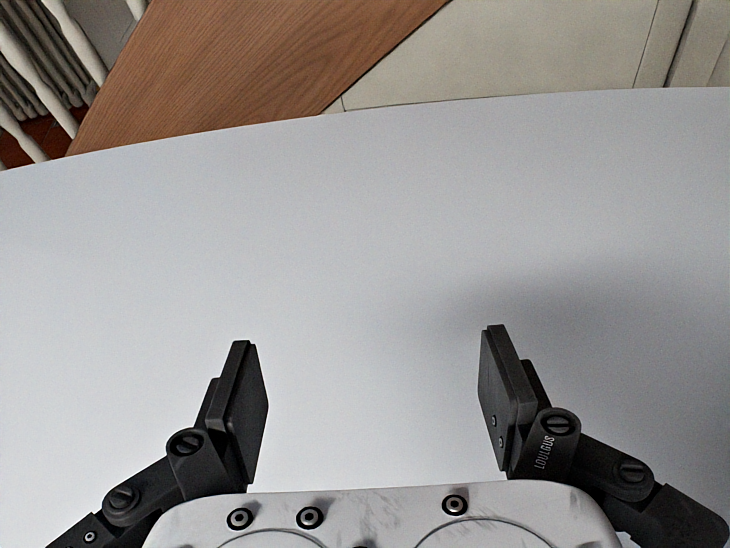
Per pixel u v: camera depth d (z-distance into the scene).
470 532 0.089
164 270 0.507
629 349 0.387
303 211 0.514
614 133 0.500
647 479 0.109
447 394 0.395
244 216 0.524
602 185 0.470
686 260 0.415
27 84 1.776
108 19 1.613
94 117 0.755
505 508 0.094
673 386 0.365
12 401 0.458
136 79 0.691
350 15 0.603
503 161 0.504
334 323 0.444
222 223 0.525
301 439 0.396
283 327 0.450
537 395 0.140
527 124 0.525
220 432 0.132
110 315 0.490
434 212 0.486
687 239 0.425
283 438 0.399
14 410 0.452
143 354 0.460
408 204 0.496
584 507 0.092
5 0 1.360
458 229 0.472
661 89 0.523
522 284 0.432
